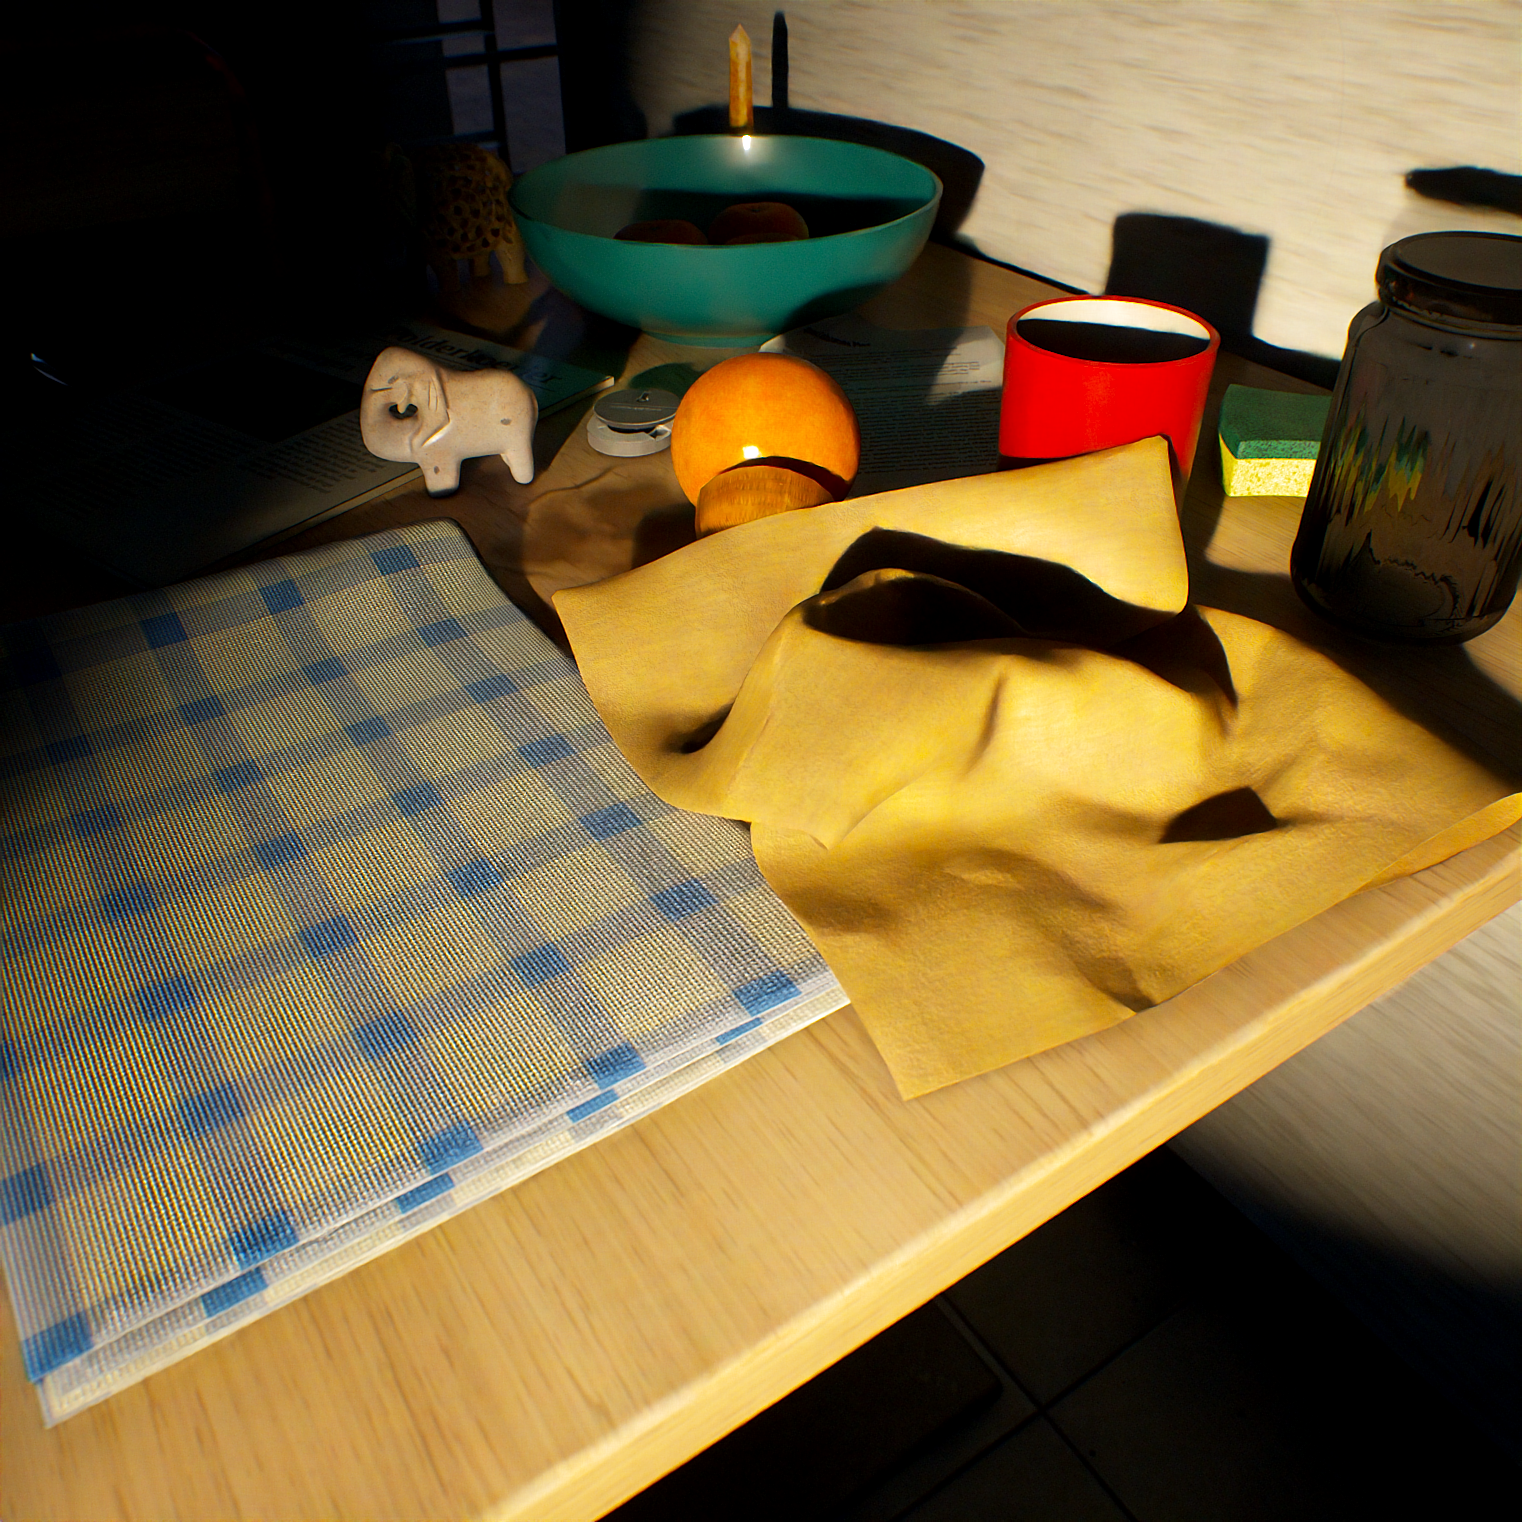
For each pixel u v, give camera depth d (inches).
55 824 16.34
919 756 14.70
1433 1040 32.45
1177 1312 42.30
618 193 33.46
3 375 29.32
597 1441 10.59
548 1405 10.81
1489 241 18.05
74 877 15.56
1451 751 16.16
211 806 16.72
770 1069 13.57
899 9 35.54
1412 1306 36.20
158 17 70.24
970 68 34.15
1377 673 19.21
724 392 20.76
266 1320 11.43
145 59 70.84
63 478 24.53
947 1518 37.42
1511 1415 34.48
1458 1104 32.47
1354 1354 38.83
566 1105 12.86
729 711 18.52
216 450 25.42
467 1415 10.75
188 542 22.44
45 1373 10.82
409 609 20.21
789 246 26.29
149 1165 12.35
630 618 18.86
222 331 31.36
